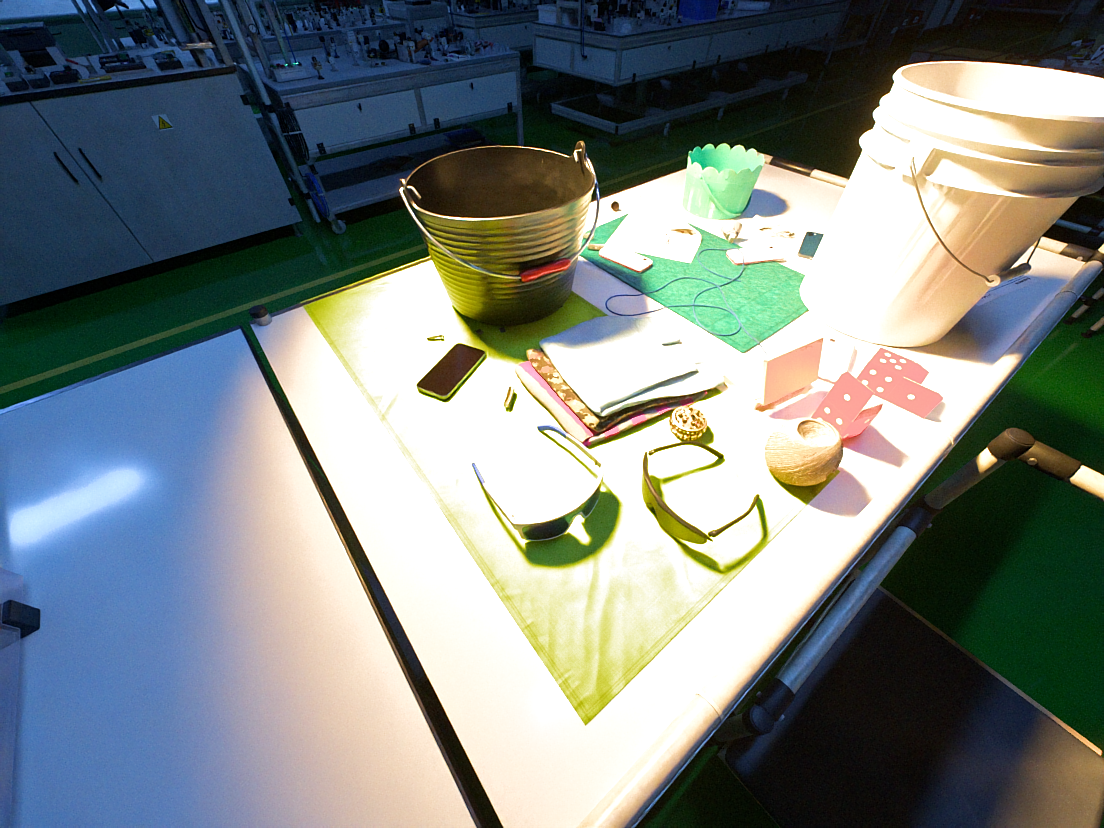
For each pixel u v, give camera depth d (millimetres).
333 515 568
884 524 518
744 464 605
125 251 2601
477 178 861
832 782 668
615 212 1156
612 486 584
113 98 2225
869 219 679
